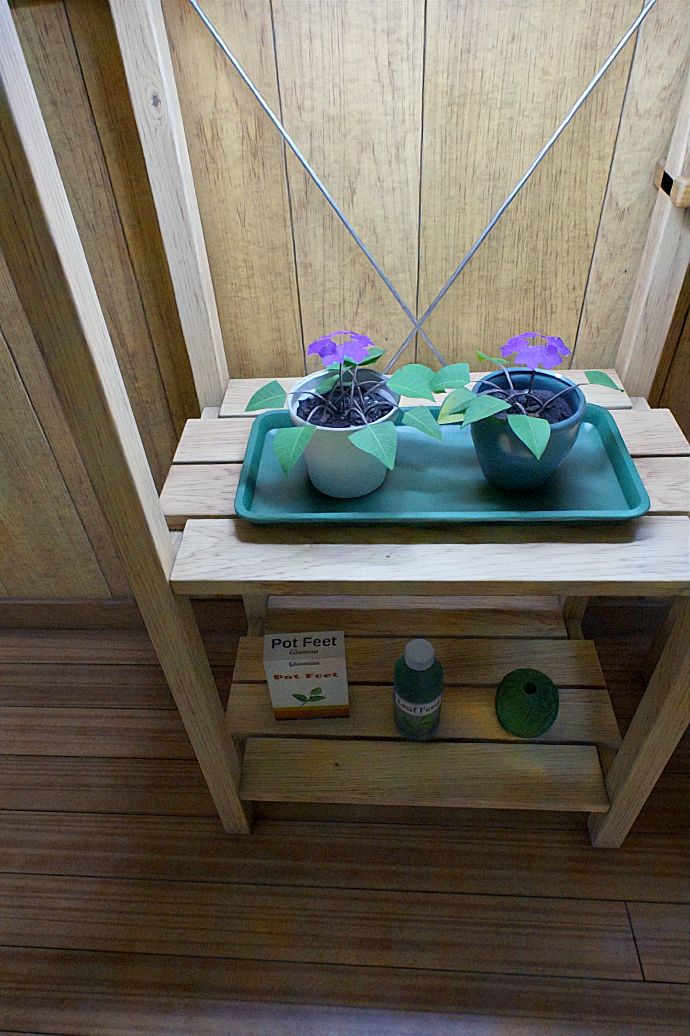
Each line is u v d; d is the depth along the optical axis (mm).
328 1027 760
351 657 982
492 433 575
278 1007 777
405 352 811
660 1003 754
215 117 654
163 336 818
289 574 572
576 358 802
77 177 700
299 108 644
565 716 889
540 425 544
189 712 718
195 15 601
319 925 836
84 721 1072
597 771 832
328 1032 756
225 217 718
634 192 675
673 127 635
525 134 647
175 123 613
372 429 555
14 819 962
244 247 738
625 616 1089
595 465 644
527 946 804
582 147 651
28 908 874
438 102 634
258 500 640
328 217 711
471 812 924
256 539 607
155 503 549
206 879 884
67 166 694
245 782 854
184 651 644
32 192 366
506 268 735
